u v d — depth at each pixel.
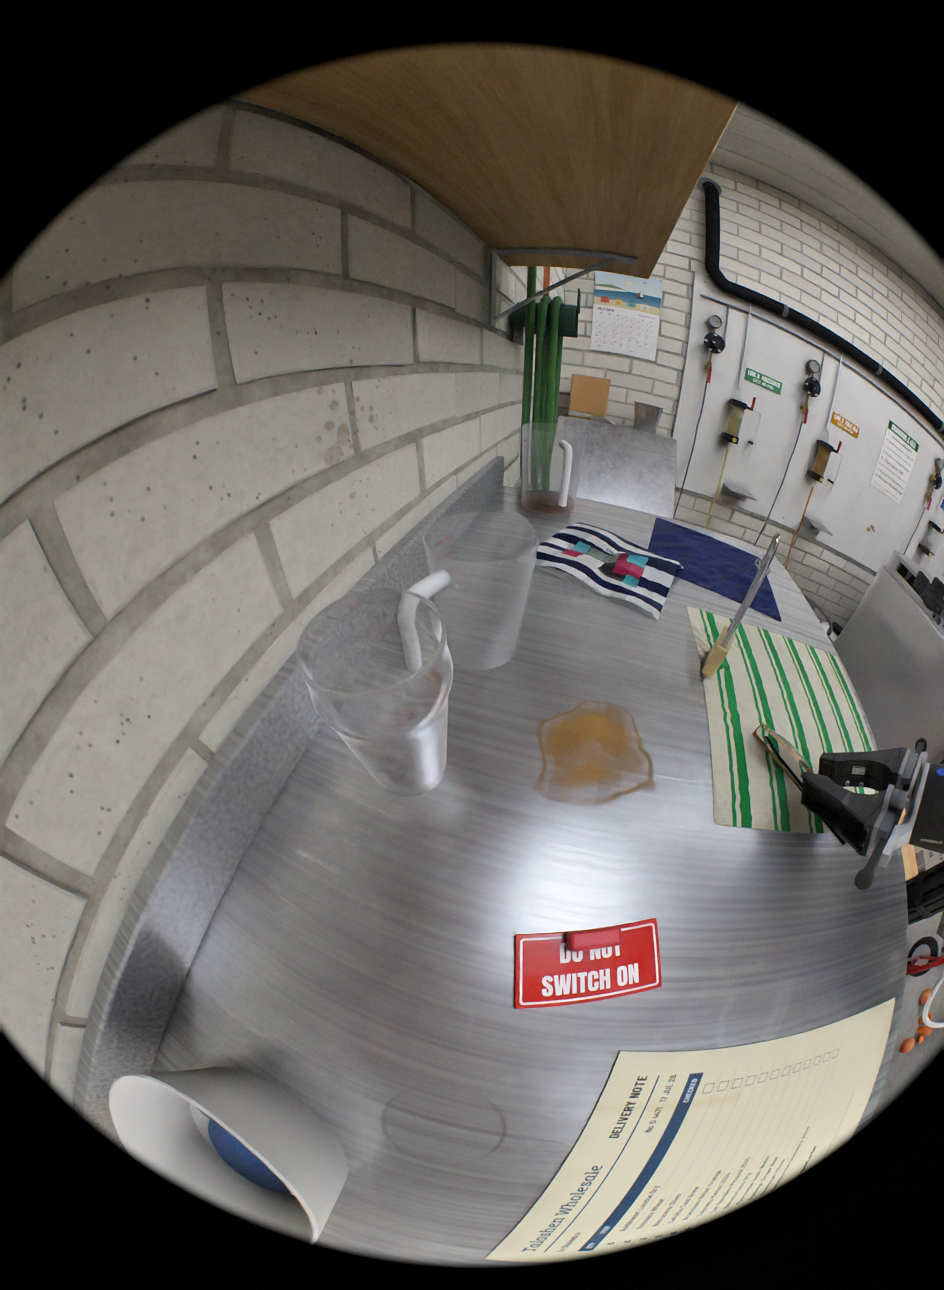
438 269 0.214
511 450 0.715
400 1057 0.093
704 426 1.144
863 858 0.131
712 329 0.806
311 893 0.159
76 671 0.078
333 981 0.122
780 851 0.161
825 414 0.785
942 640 0.404
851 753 0.160
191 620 0.139
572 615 0.340
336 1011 0.109
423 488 0.372
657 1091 0.063
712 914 0.142
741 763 0.216
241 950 0.123
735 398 0.984
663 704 0.261
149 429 0.084
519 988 0.124
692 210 0.386
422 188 0.120
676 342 0.934
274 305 0.105
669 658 0.298
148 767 0.119
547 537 0.461
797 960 0.099
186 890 0.116
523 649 0.305
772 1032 0.067
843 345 0.469
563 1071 0.086
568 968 0.130
